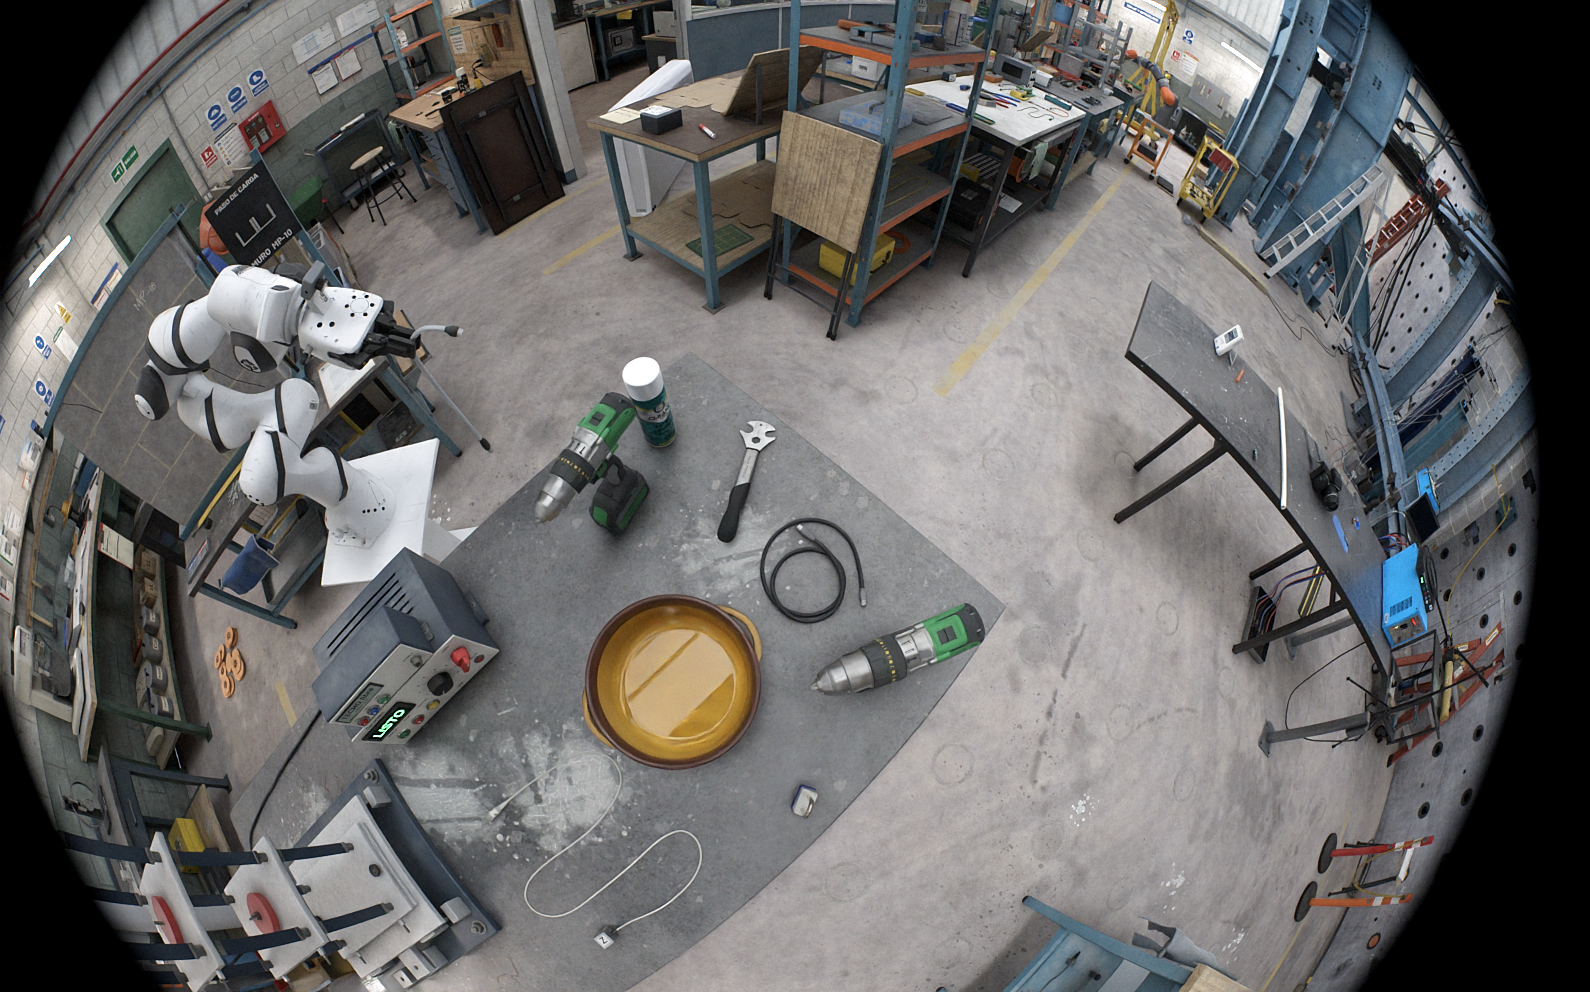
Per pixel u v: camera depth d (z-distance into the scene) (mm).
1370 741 847
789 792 624
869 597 758
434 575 678
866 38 1026
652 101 1653
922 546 796
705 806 614
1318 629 1115
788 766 642
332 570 824
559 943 489
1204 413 980
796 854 579
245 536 1578
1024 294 2197
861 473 1717
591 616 745
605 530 812
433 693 583
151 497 712
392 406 1729
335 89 2199
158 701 810
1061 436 1795
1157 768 1168
